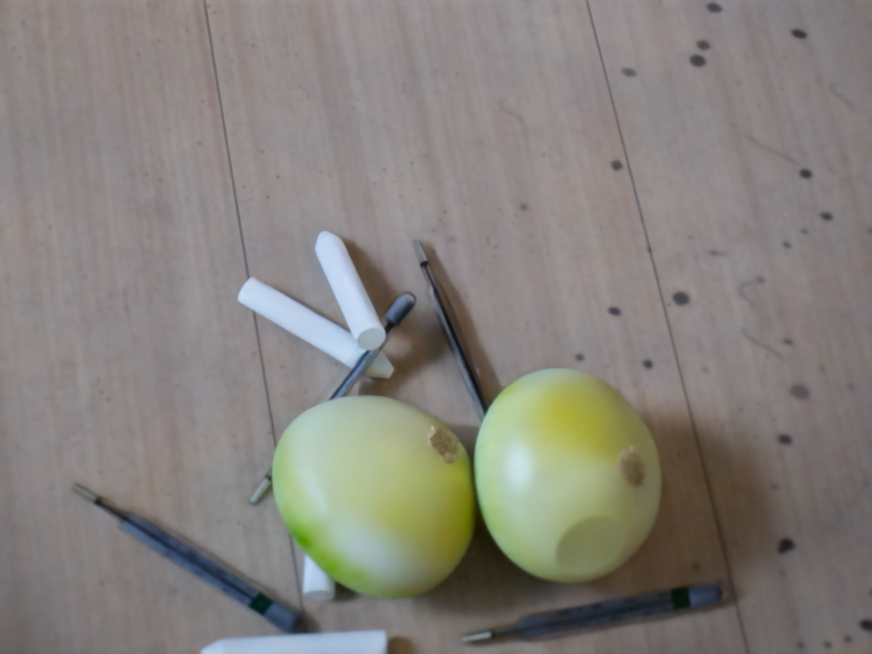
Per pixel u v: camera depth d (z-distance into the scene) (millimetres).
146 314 1181
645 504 1076
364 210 1217
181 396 1159
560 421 1068
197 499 1132
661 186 1232
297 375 1168
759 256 1213
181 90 1248
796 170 1240
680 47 1276
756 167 1240
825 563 1128
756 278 1206
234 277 1194
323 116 1244
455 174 1230
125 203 1212
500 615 1108
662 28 1282
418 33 1273
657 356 1181
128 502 1129
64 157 1225
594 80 1263
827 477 1151
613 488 1062
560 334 1185
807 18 1290
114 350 1170
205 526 1125
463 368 1161
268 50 1264
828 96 1265
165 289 1188
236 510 1130
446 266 1202
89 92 1245
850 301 1202
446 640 1101
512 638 1102
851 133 1253
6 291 1184
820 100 1263
